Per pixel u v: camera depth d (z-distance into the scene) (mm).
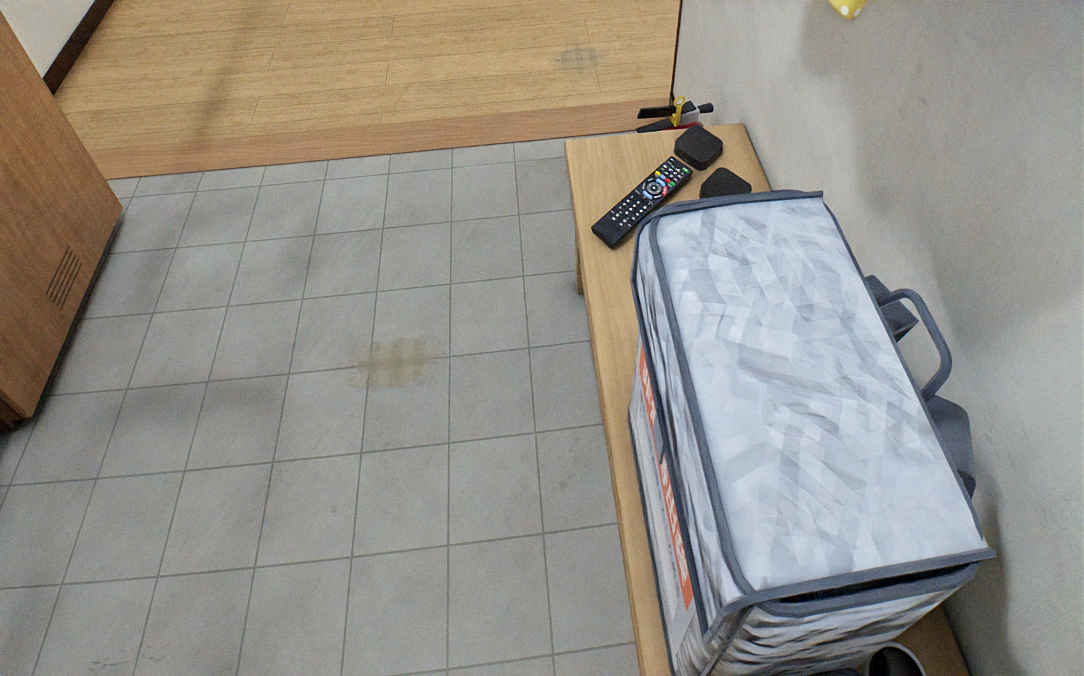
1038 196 567
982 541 451
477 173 1762
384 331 1438
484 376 1362
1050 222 555
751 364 550
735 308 587
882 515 463
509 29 2211
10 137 1278
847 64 887
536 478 1218
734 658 517
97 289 1518
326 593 1087
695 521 521
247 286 1523
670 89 1883
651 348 663
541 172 1761
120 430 1284
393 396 1334
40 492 1199
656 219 662
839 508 467
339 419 1301
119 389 1345
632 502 823
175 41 2195
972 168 651
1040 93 557
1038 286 572
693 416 522
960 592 704
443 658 1022
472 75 2047
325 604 1076
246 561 1121
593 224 1114
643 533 797
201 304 1489
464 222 1647
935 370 733
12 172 1275
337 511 1180
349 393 1339
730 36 1354
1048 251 559
